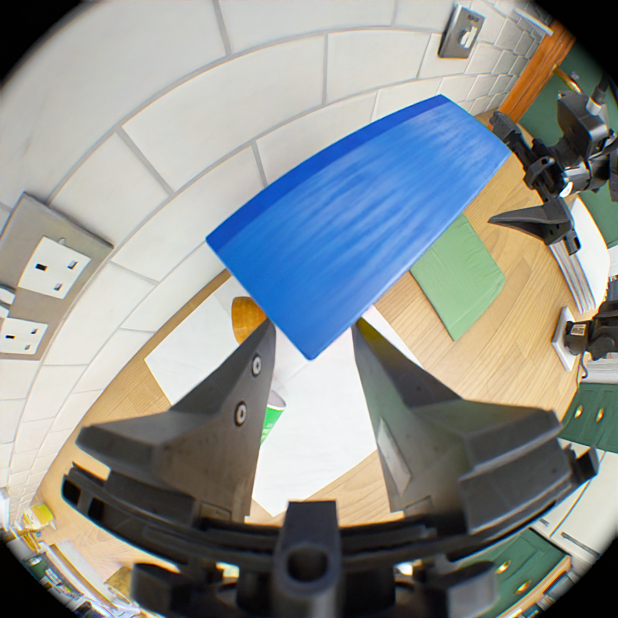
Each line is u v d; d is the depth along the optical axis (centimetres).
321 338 7.1
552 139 29.3
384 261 7.4
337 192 7.8
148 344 28.5
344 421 26.5
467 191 7.7
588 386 83.2
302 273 7.4
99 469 25.0
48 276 8.7
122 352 24.9
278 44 8.2
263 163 18.4
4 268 5.2
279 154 18.4
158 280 21.0
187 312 29.0
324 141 20.4
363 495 24.7
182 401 5.6
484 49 12.3
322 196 7.8
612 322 13.4
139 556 21.2
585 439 59.4
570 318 25.8
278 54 8.9
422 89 19.1
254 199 7.9
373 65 12.9
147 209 13.6
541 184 12.7
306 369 27.6
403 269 7.3
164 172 12.2
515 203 31.1
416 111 8.4
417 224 7.5
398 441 5.6
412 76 16.1
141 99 6.7
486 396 26.2
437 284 28.3
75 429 26.1
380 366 6.6
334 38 8.9
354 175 7.9
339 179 7.9
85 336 16.9
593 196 26.7
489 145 8.1
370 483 25.0
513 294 28.4
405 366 6.4
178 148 11.4
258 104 12.2
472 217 30.5
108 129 6.8
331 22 7.4
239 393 6.4
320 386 27.2
